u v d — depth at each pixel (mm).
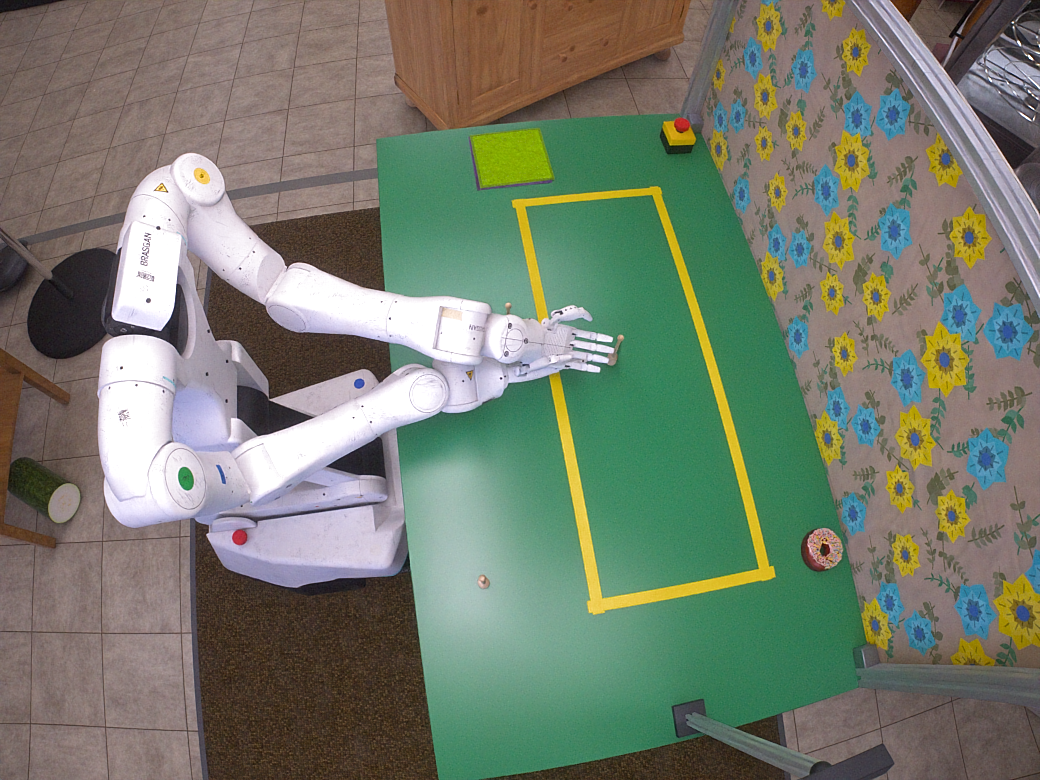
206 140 2455
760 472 1143
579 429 1173
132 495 627
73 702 1588
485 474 1138
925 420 826
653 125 1482
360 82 2579
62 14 2962
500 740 961
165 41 2774
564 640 1027
